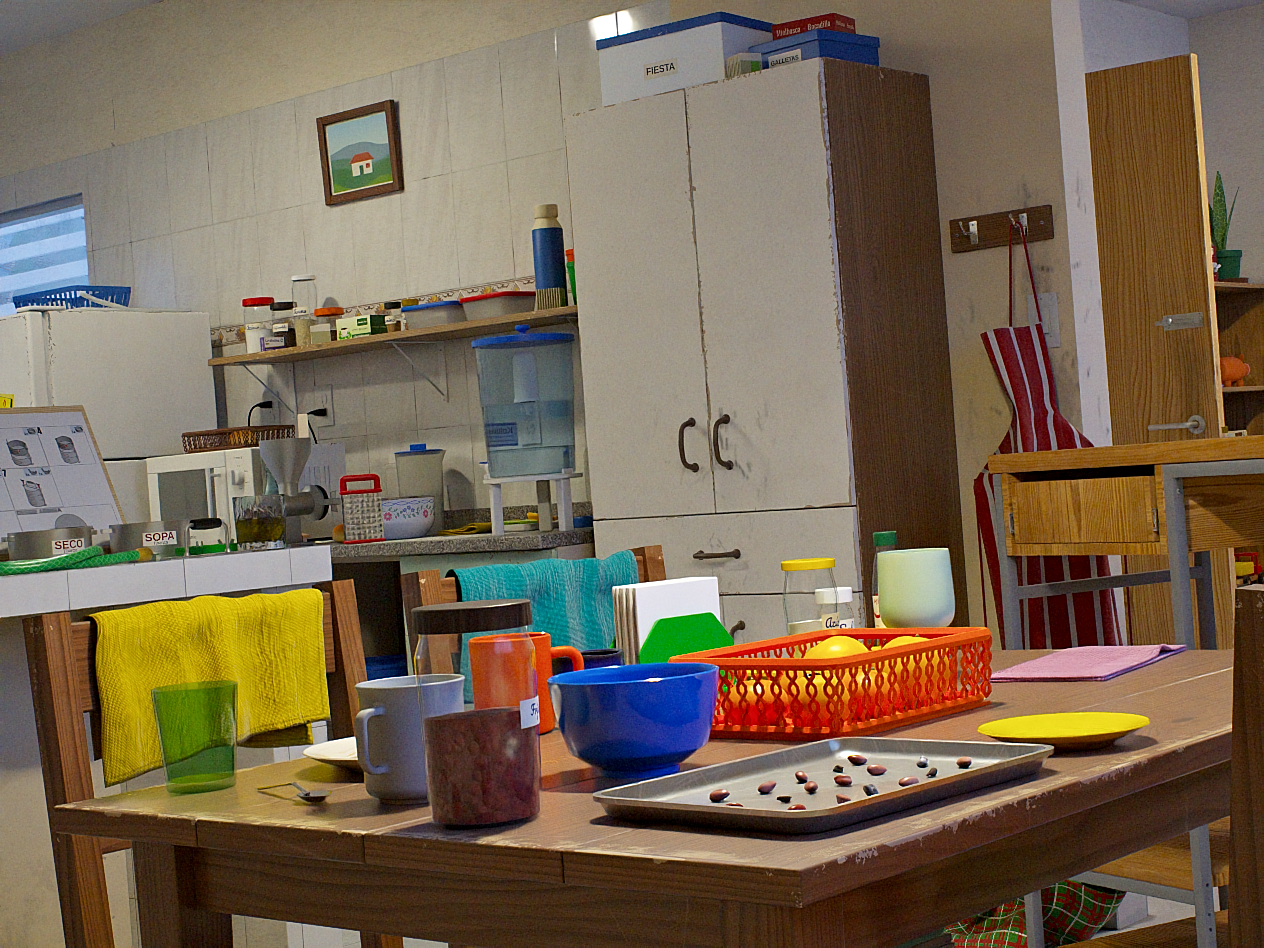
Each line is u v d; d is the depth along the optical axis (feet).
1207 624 13.405
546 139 17.040
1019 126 14.177
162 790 6.050
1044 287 14.110
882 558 7.424
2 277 29.918
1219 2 24.061
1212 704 6.225
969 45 14.402
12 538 11.265
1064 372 14.041
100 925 6.654
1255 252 24.470
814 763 5.536
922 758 5.341
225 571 10.993
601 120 14.886
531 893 4.965
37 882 11.822
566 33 16.842
